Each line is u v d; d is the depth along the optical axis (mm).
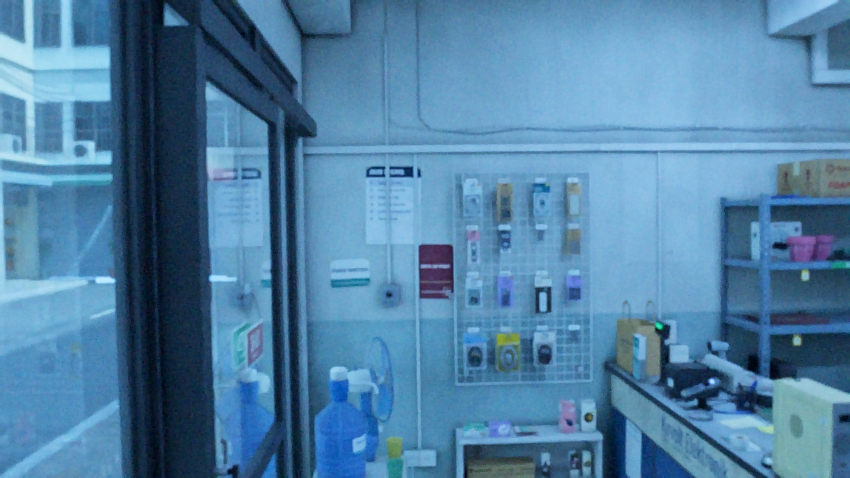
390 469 2777
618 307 3785
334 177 3698
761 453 2283
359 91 3689
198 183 1452
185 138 1448
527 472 3592
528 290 3761
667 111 3762
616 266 3777
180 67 1442
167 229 1452
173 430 1466
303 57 3670
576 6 3723
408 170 3711
